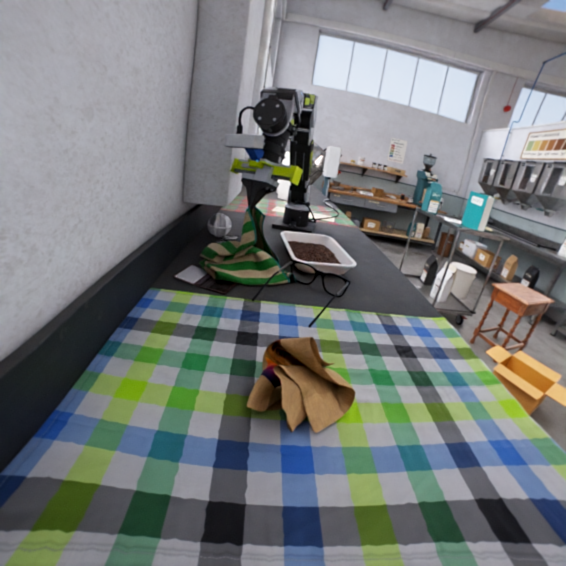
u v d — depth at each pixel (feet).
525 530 0.678
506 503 0.735
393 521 0.670
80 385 0.924
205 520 0.621
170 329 1.342
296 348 1.010
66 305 0.946
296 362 1.175
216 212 3.615
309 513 0.676
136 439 0.790
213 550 0.565
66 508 0.583
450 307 8.013
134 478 0.680
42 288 0.805
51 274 0.844
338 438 0.923
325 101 13.514
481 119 13.760
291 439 0.899
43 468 0.649
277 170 1.805
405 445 0.910
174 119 1.763
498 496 0.752
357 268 2.489
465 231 6.631
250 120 8.351
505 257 12.287
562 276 9.268
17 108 0.621
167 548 0.553
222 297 1.700
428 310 1.933
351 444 0.904
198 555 0.551
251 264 1.981
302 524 0.647
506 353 5.592
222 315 1.526
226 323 1.465
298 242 2.766
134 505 0.619
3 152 0.603
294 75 12.902
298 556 0.578
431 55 12.419
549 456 0.896
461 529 0.662
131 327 1.299
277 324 1.526
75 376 0.929
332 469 0.810
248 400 0.974
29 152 0.674
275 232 3.157
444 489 0.763
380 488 0.759
